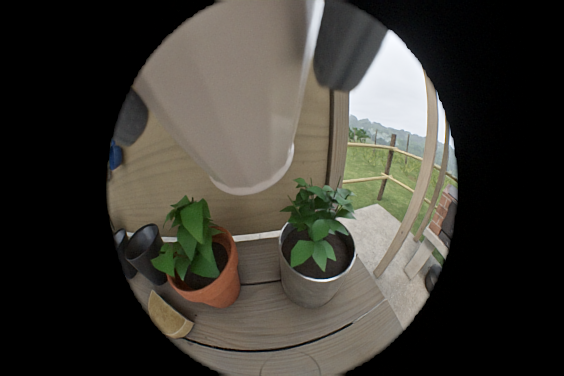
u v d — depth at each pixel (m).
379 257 0.975
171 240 1.239
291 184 0.299
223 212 0.295
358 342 0.088
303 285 0.132
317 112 0.241
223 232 0.186
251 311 0.163
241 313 0.157
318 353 0.092
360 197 2.089
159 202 0.245
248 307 0.169
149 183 0.218
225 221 0.307
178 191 0.249
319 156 0.283
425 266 0.598
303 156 0.277
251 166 0.055
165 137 0.193
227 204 0.289
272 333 0.130
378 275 0.775
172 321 0.086
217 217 0.298
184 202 0.111
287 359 0.089
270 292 0.198
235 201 0.290
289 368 0.074
